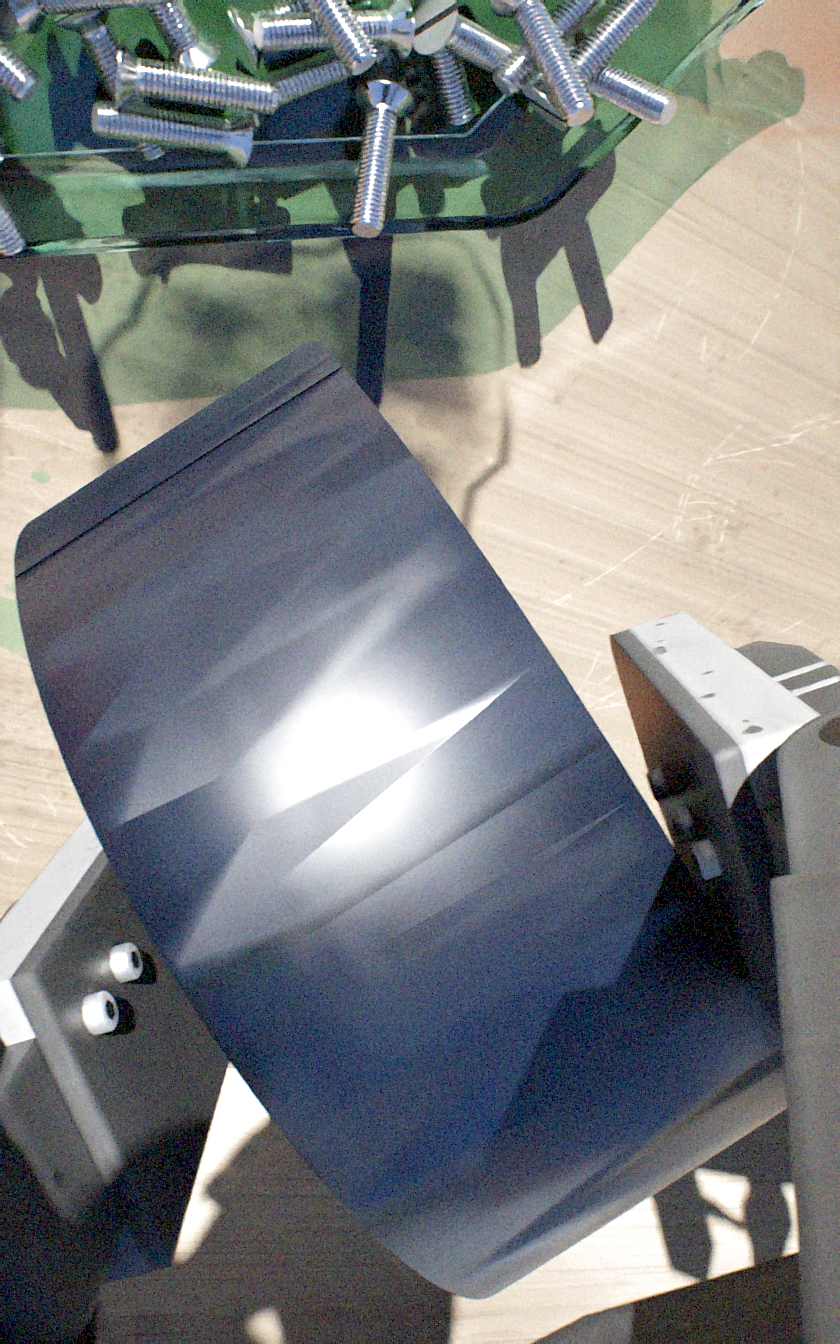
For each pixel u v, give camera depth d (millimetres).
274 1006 71
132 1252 67
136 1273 67
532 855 72
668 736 77
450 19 234
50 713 78
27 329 279
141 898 72
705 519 372
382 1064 72
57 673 80
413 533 76
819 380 348
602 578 378
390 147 253
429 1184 76
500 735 72
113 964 74
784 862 59
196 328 289
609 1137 79
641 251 306
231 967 71
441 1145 75
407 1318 450
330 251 285
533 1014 73
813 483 374
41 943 67
